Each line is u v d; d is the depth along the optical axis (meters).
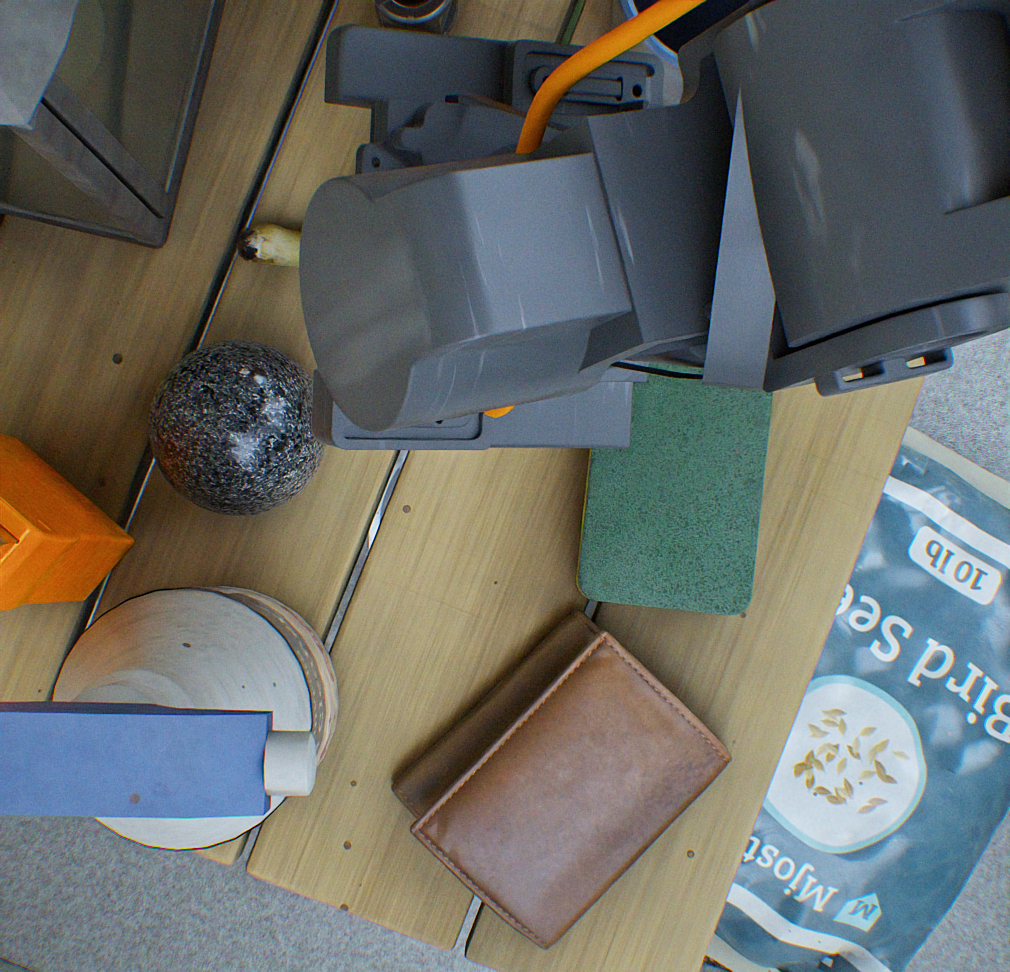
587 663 0.765
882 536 1.450
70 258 0.802
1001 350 1.535
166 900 1.525
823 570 0.791
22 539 0.634
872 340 0.414
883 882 1.431
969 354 1.535
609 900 0.787
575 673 0.765
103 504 0.797
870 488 0.793
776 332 0.446
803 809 1.430
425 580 0.794
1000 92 0.404
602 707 0.763
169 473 0.746
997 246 0.392
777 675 0.790
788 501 0.793
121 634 0.662
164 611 0.670
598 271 0.430
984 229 0.392
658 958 0.785
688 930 0.786
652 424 0.763
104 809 0.517
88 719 0.518
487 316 0.417
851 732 1.436
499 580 0.793
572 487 0.795
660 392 0.764
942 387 1.534
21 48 0.569
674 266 0.437
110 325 0.801
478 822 0.762
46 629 0.795
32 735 0.517
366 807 0.790
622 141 0.436
